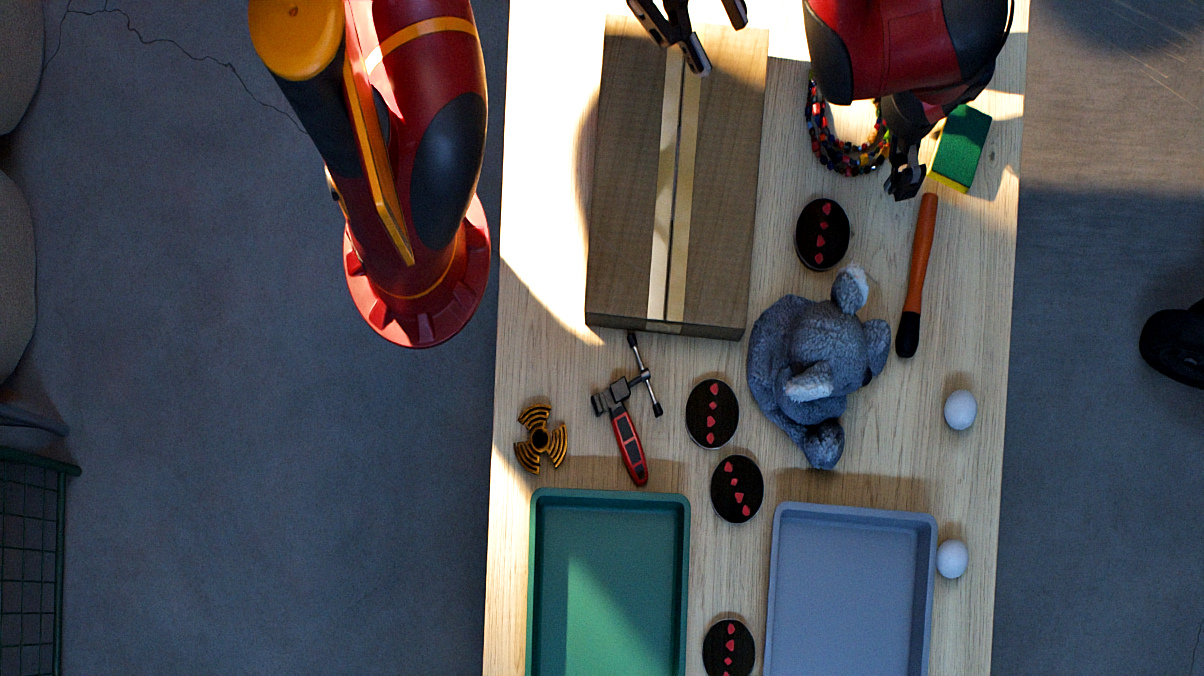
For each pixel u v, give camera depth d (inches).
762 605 58.84
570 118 58.37
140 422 93.82
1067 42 90.17
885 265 58.05
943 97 46.26
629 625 59.01
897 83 43.80
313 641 93.91
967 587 58.44
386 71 44.00
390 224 38.42
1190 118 90.02
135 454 93.92
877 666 58.62
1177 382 90.73
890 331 55.96
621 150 55.72
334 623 93.79
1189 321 83.34
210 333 93.36
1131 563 91.33
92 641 94.57
